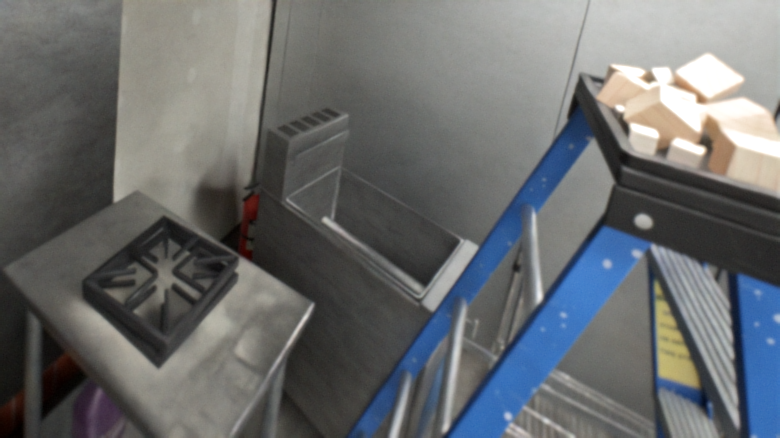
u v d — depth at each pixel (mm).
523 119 1779
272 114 2494
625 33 1569
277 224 1571
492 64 1824
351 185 1776
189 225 1364
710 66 602
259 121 2610
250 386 912
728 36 1422
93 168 1565
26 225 1374
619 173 471
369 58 2128
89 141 1525
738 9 1403
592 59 1631
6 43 1206
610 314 1678
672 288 654
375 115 2140
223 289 1110
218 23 2053
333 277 1391
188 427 826
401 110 2064
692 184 439
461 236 1965
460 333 854
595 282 492
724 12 1422
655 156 461
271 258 1605
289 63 2393
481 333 1957
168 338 924
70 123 1442
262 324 1057
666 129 505
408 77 2029
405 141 2068
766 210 414
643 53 1546
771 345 418
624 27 1569
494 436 554
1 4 1174
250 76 2411
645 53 1543
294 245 1513
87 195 1566
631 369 1657
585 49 1640
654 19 1521
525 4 1735
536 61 1733
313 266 1452
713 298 645
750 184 423
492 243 888
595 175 1661
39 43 1291
